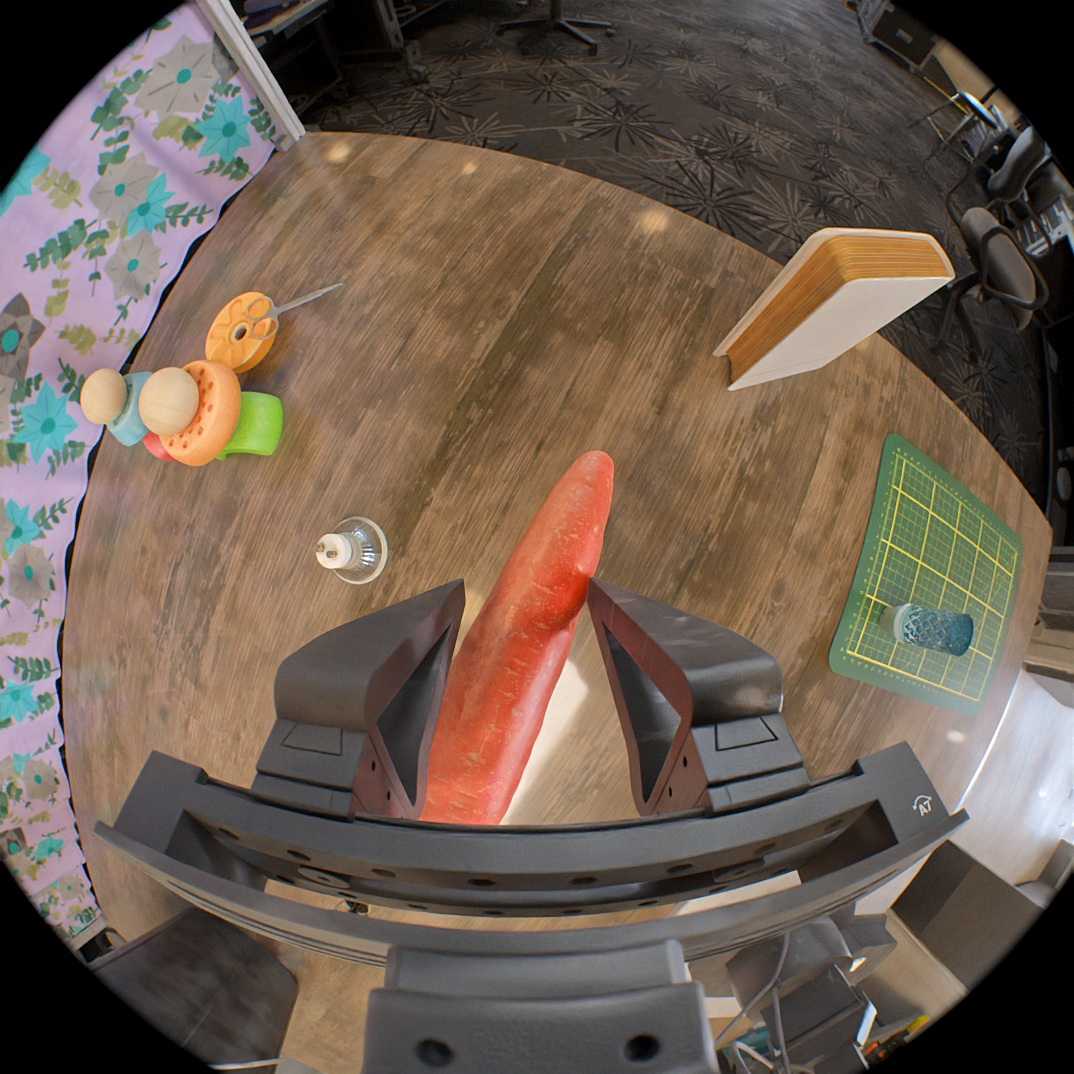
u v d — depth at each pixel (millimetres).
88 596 313
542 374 309
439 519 306
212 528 311
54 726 297
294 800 52
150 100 132
